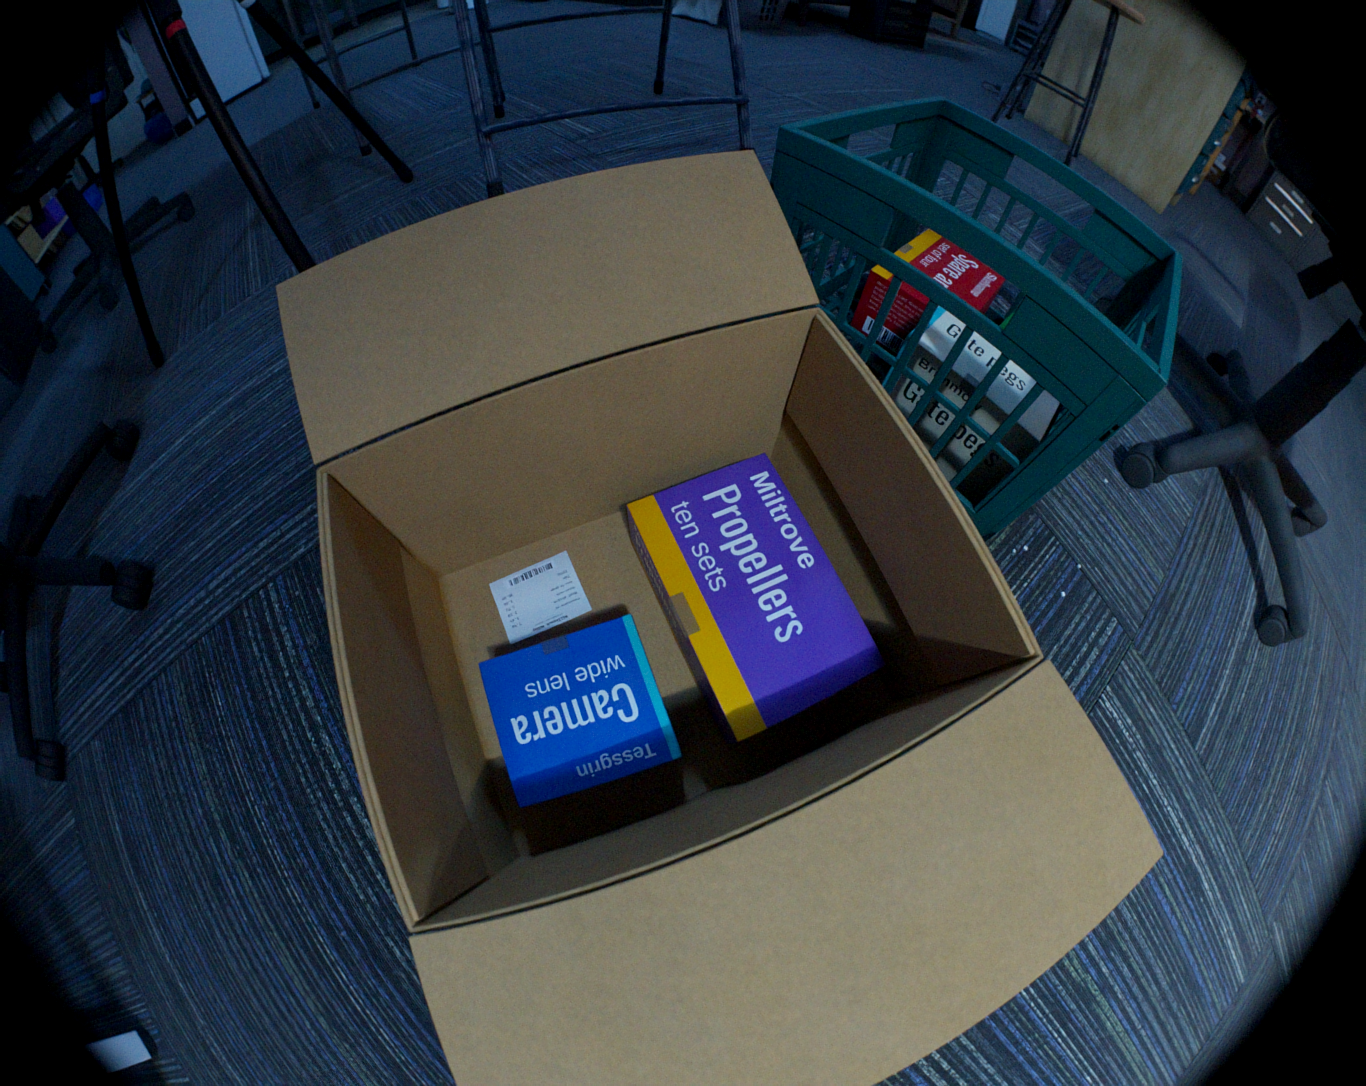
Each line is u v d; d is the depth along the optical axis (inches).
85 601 16.57
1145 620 16.57
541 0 72.69
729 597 13.97
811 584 14.11
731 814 9.10
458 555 16.50
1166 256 12.11
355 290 9.95
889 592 13.97
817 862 7.01
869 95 39.07
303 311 9.73
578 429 13.21
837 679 13.05
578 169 28.93
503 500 14.75
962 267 19.40
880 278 18.77
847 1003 5.51
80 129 14.07
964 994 5.19
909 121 15.14
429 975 6.12
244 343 23.18
